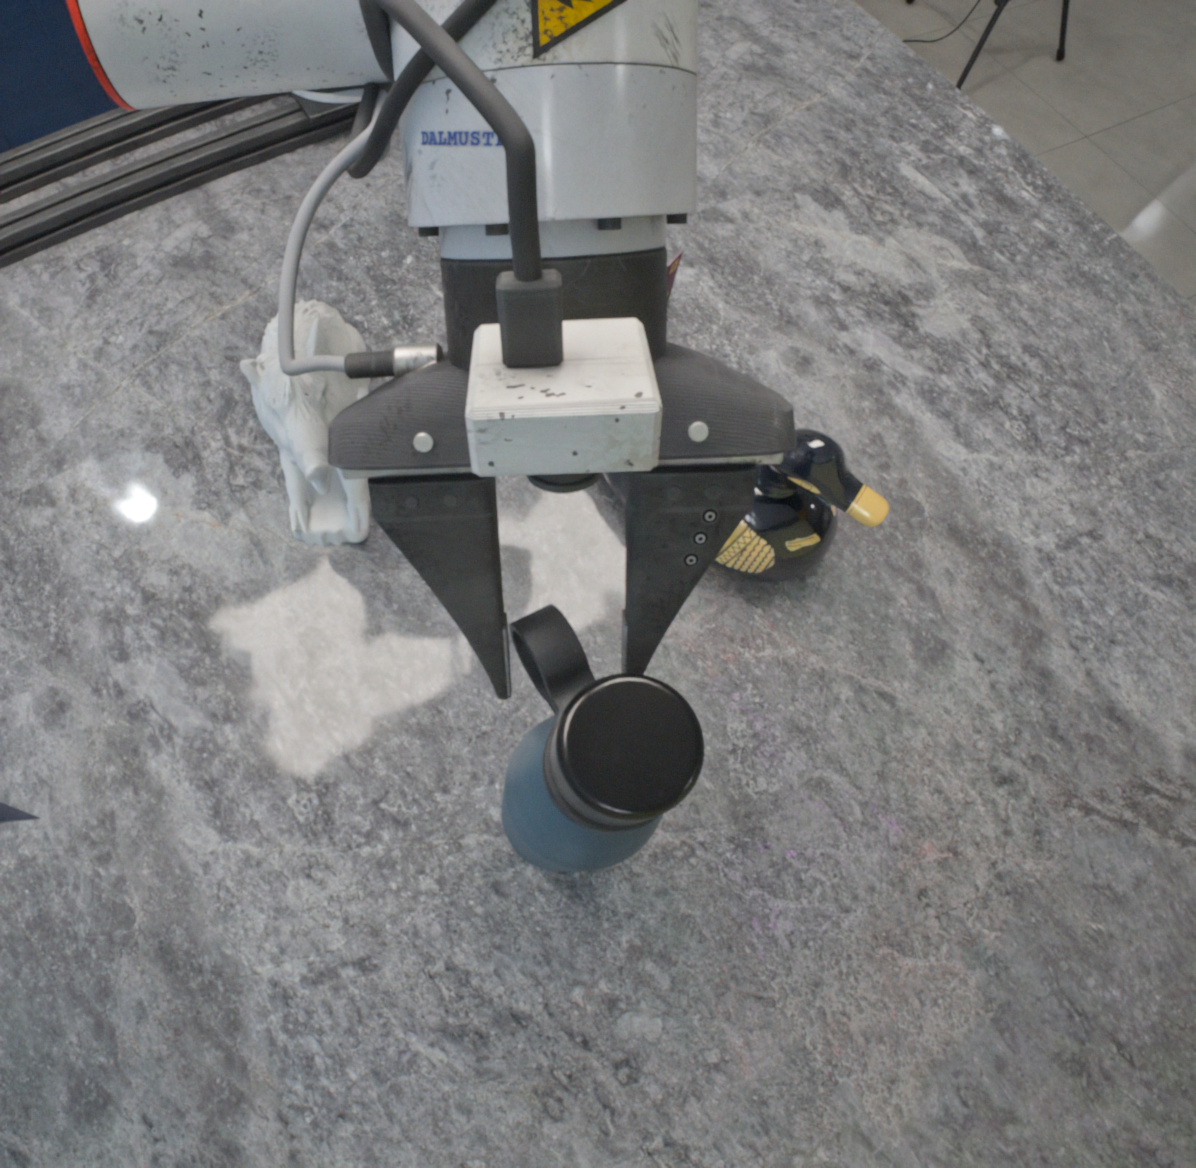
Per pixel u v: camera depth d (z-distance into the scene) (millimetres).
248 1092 405
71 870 451
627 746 225
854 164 684
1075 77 2147
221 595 520
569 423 141
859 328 608
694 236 643
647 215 187
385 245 638
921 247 645
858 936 437
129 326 608
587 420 140
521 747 324
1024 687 494
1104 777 470
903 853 455
